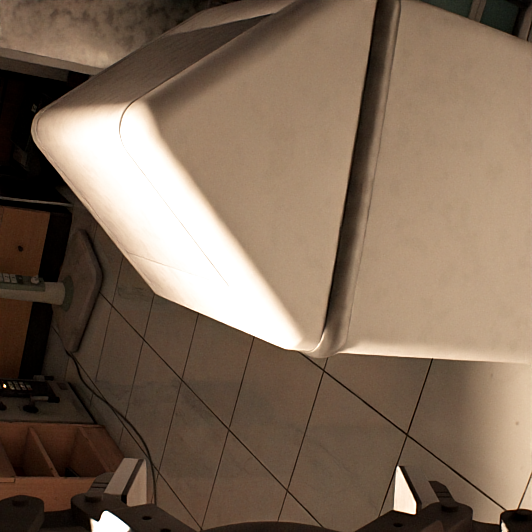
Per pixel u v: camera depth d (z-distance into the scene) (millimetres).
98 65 1919
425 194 870
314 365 1898
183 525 193
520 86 914
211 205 759
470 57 874
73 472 2817
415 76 843
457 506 215
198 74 746
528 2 1444
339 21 793
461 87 874
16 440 2760
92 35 1889
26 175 3516
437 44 851
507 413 1401
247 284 798
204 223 766
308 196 804
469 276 915
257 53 760
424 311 891
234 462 2146
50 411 2910
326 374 1856
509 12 1422
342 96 806
